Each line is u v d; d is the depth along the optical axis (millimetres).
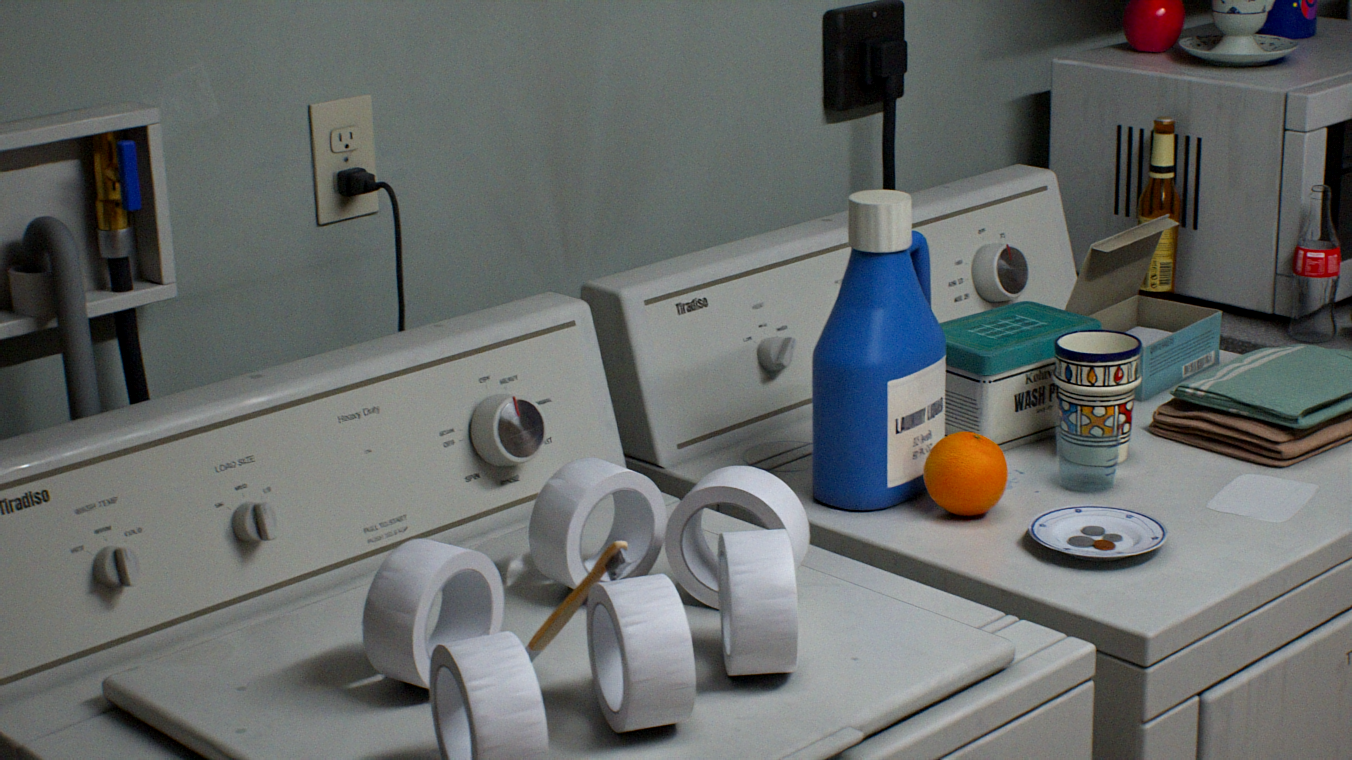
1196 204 2653
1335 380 2225
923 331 2073
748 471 1811
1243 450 2187
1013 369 2202
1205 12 3103
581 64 2332
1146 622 1832
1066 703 1782
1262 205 2589
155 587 1833
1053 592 1894
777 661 1663
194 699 1685
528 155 2307
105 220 1940
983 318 2294
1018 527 2033
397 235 2111
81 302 1879
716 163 2500
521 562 1921
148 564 1830
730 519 2068
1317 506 2064
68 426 1838
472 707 1470
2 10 1876
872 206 2031
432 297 2258
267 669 1731
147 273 1995
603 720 1636
